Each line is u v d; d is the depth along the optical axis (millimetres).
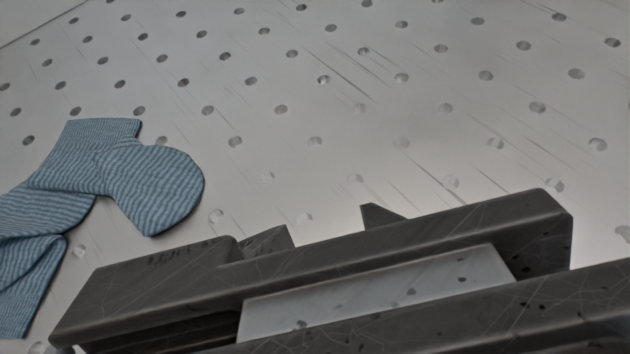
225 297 60
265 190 300
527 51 333
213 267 66
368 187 288
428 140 301
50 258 291
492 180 276
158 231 283
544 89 310
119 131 348
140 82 385
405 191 282
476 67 332
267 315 57
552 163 276
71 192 320
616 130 282
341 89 341
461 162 287
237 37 399
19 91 405
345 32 379
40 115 381
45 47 439
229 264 66
